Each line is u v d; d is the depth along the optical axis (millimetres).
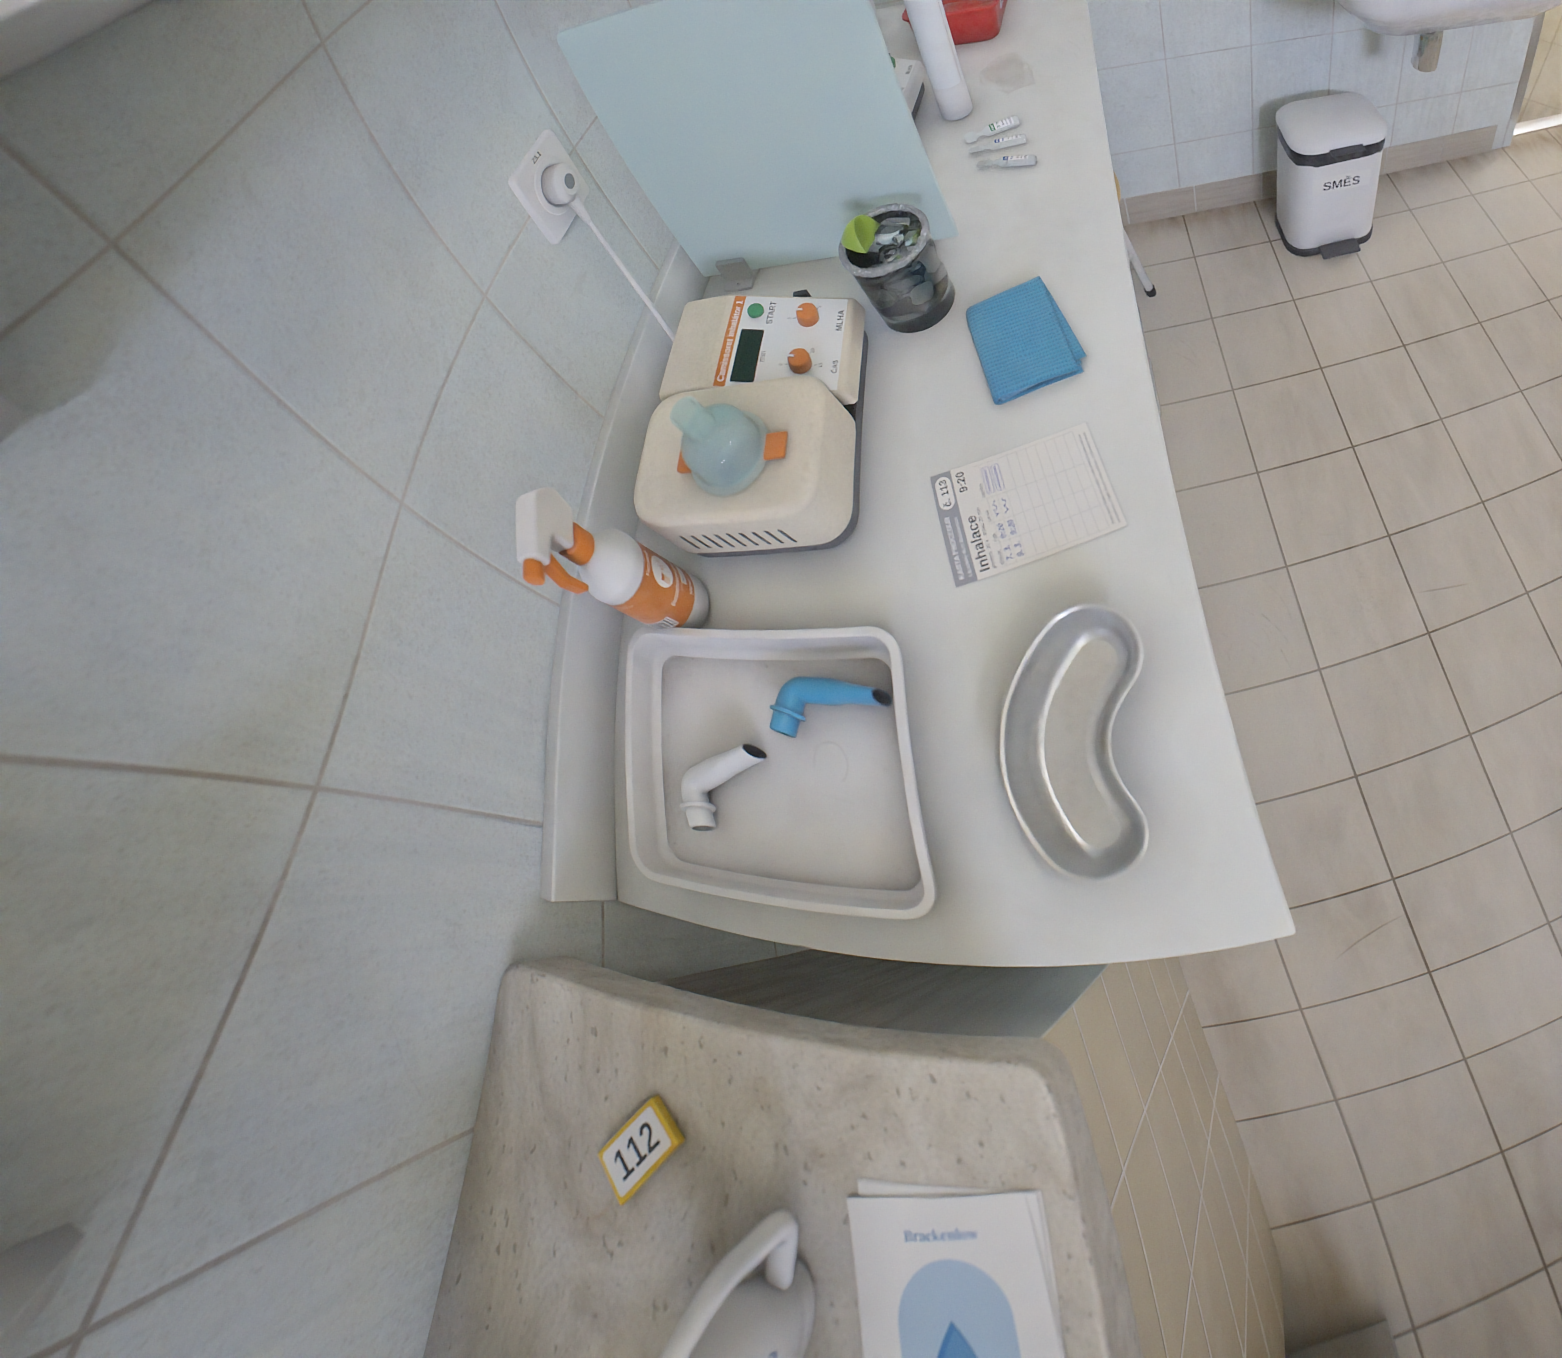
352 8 204
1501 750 757
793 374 505
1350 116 1508
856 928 188
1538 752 742
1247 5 1469
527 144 413
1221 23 1480
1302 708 854
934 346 613
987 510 480
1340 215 1608
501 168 374
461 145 326
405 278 241
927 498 486
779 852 221
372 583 118
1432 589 1007
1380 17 1059
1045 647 376
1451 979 425
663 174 567
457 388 269
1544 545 1047
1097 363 602
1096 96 953
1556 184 1840
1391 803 708
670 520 356
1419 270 1616
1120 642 397
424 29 286
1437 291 1560
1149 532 472
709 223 618
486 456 276
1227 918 235
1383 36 1613
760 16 512
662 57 500
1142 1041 244
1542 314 1482
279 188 132
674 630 329
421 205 271
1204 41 1497
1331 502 1159
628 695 269
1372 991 426
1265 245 1705
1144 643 400
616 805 197
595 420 426
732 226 629
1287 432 1285
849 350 549
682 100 531
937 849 258
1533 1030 309
